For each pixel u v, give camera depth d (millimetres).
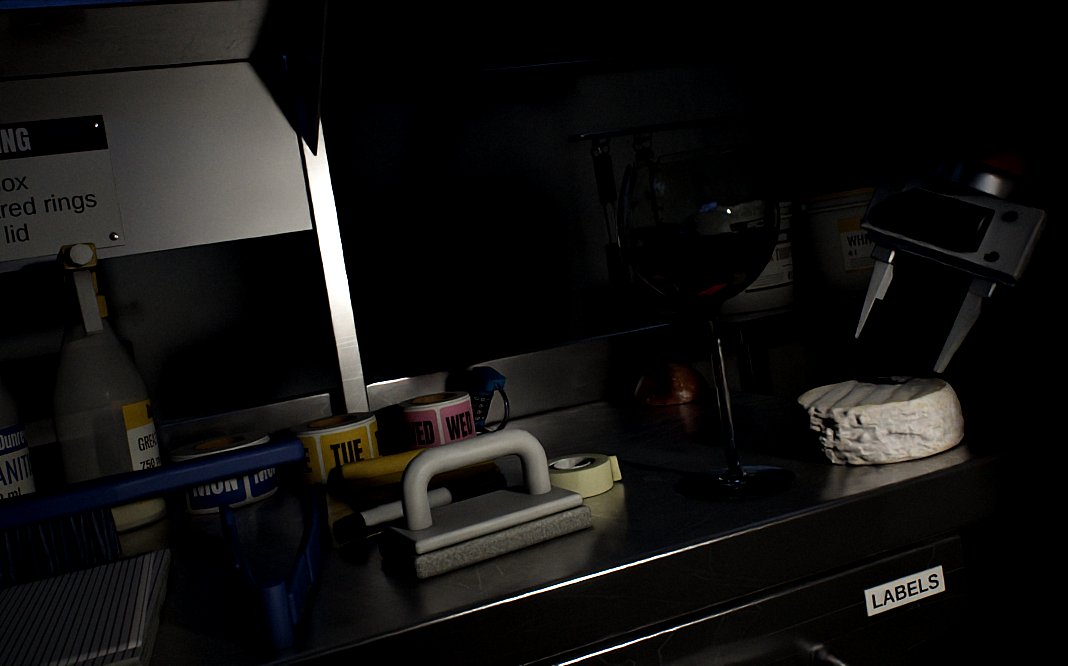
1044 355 2179
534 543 555
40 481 845
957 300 2524
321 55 786
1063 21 575
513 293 2107
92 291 754
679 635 513
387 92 2019
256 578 579
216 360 1896
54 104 830
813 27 5705
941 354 621
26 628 513
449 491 663
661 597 510
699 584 518
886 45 664
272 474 816
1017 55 586
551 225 2140
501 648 479
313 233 909
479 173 2085
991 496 587
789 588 539
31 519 650
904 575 564
